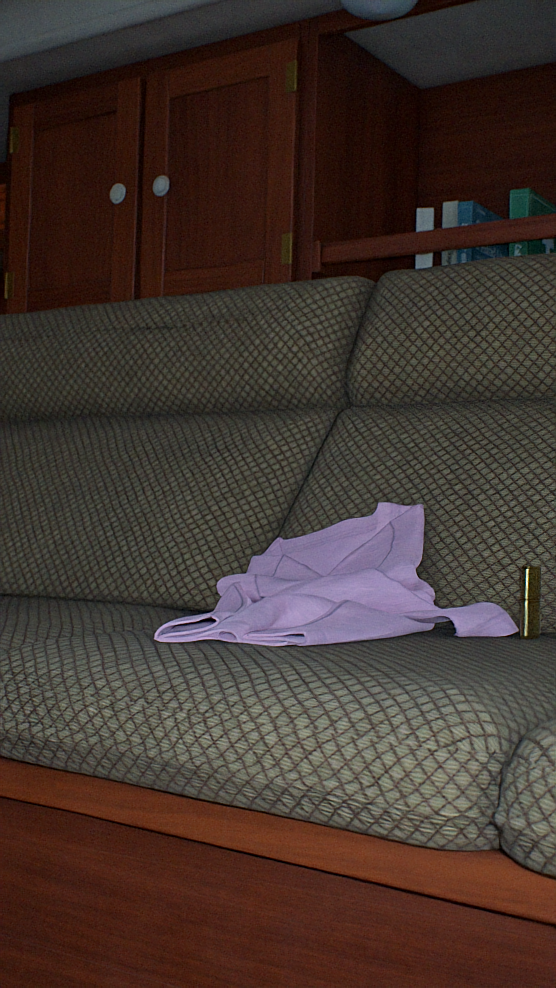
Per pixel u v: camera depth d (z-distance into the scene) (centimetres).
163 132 192.2
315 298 139.0
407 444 122.0
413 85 204.5
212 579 120.1
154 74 193.8
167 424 144.8
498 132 198.3
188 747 72.6
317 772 66.8
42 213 207.3
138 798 79.5
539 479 110.0
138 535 128.8
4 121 230.0
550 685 75.0
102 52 195.4
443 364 126.2
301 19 180.3
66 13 187.5
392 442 123.3
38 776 85.3
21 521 140.5
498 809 60.1
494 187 198.3
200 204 188.0
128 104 196.6
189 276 188.0
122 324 153.8
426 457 119.0
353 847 69.2
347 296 139.3
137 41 190.7
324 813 66.7
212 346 143.4
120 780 77.9
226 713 72.3
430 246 167.0
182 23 183.4
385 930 72.2
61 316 162.7
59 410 158.2
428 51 191.4
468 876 64.7
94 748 77.1
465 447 117.8
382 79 195.3
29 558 135.0
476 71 199.1
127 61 198.9
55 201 205.7
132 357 150.1
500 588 102.9
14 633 97.8
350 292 139.6
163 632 89.1
